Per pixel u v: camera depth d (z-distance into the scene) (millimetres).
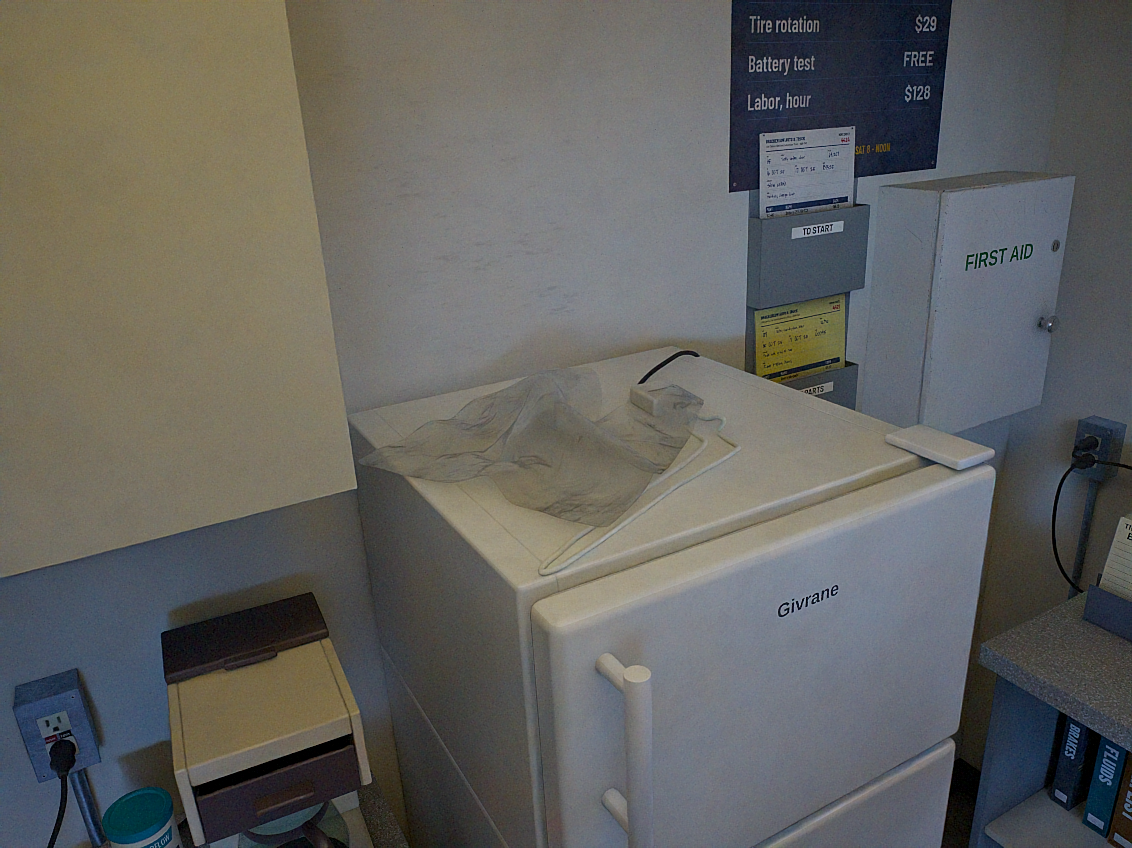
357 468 1168
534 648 723
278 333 798
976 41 1576
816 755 906
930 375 1553
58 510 749
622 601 711
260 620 1082
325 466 858
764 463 944
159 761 1205
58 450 735
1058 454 1898
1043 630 1457
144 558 1113
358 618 1295
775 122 1401
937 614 941
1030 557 2016
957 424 1636
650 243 1355
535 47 1170
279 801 888
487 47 1138
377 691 1350
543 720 742
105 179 694
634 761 684
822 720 893
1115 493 1803
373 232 1136
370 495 1135
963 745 2321
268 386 807
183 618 1162
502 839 945
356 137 1089
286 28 726
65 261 697
